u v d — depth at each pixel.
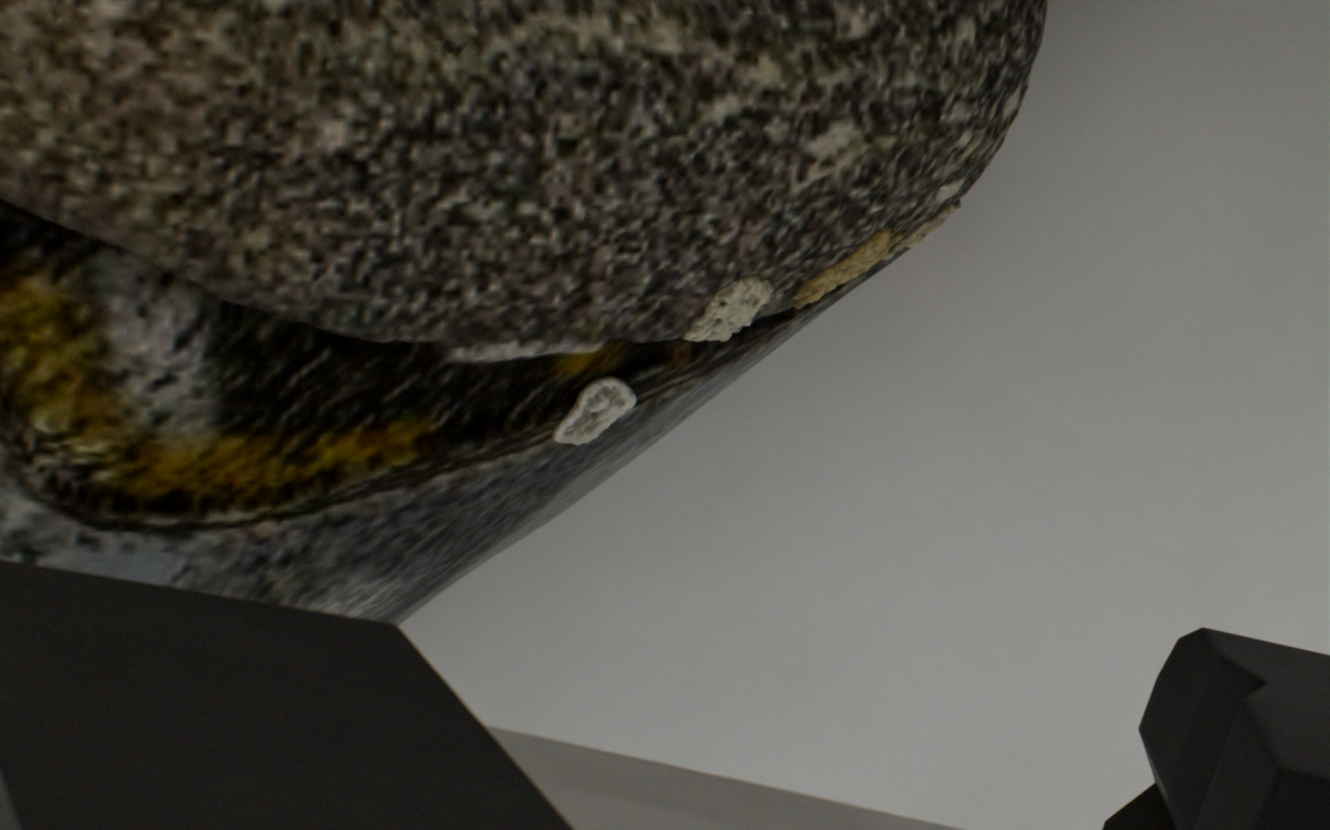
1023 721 0.268
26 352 0.182
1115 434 0.257
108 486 0.189
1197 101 0.245
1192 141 0.246
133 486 0.189
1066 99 0.238
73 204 0.175
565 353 0.196
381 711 0.082
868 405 0.243
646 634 0.242
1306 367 0.265
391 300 0.186
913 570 0.253
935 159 0.209
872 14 0.200
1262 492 0.269
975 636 0.260
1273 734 0.135
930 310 0.241
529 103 0.185
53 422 0.184
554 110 0.186
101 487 0.189
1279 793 0.132
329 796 0.073
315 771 0.075
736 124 0.194
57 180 0.174
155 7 0.171
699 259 0.197
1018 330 0.247
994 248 0.242
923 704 0.261
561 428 0.202
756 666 0.250
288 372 0.187
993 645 0.262
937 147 0.208
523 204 0.187
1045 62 0.235
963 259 0.241
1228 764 0.137
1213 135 0.247
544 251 0.189
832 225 0.204
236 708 0.079
